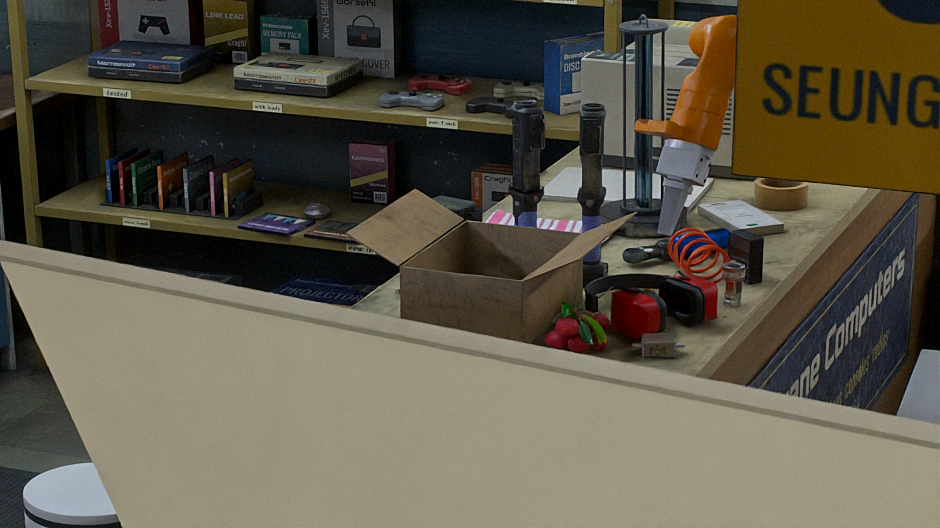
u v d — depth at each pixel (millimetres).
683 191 3345
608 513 264
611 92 4763
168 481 293
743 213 4441
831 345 4639
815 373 4546
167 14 5989
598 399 260
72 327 292
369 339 272
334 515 282
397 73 5836
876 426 243
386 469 276
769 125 897
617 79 4748
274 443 283
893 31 865
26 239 6042
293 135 6097
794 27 879
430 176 5981
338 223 5778
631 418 258
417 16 5836
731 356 3993
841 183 894
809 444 249
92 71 5863
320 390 277
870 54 871
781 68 887
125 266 285
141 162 5941
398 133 5974
